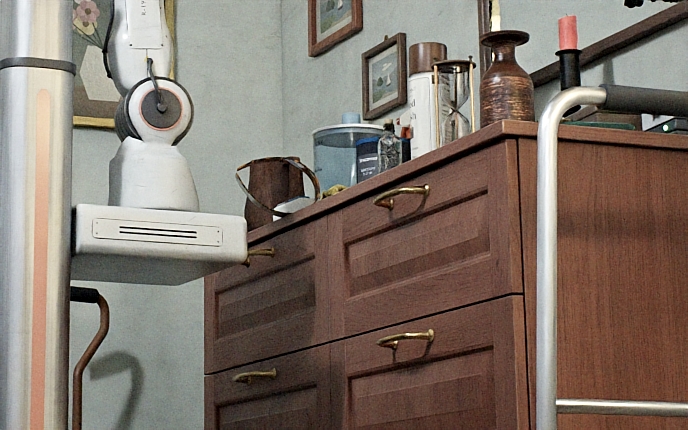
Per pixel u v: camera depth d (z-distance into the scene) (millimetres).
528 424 2573
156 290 4512
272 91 4741
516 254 2626
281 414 3372
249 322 3572
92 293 4226
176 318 4514
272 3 4798
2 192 2854
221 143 4659
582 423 2601
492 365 2661
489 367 2666
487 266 2684
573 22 3222
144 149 3014
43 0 2944
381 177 3018
